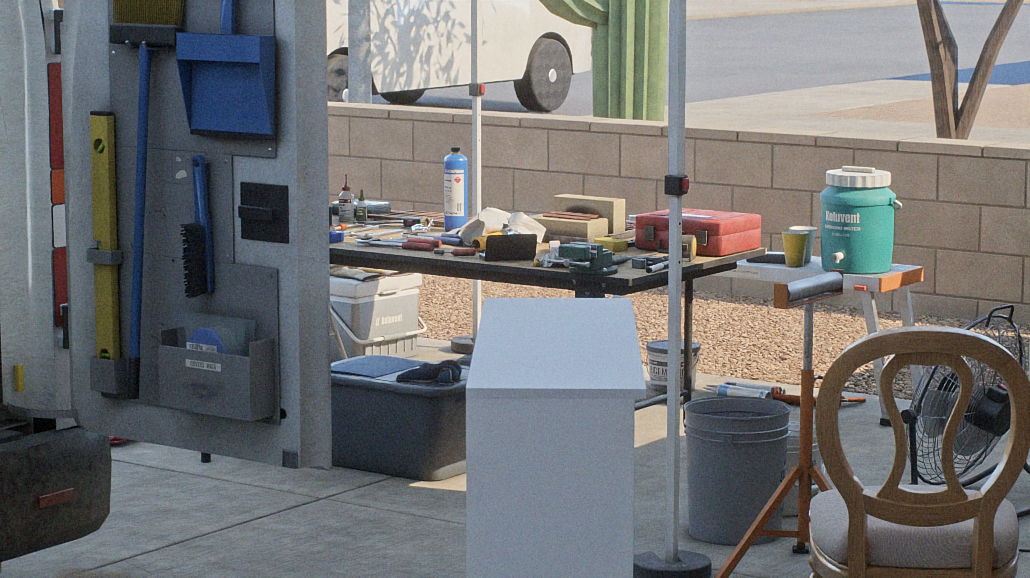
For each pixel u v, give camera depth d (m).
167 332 5.107
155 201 5.154
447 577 6.349
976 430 7.106
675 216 6.195
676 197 6.185
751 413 6.875
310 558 6.533
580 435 4.292
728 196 10.957
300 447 5.011
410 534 6.785
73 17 5.286
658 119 13.773
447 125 11.827
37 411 5.384
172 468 7.579
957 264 10.341
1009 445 5.003
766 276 8.394
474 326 9.584
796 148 10.723
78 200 5.296
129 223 5.207
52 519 5.451
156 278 5.181
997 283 10.244
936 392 6.899
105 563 6.481
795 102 21.871
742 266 8.445
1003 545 5.090
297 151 4.916
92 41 5.209
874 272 8.216
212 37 4.922
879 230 8.193
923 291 10.452
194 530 6.824
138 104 5.077
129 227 5.209
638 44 13.598
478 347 4.675
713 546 6.659
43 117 5.409
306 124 4.926
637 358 4.562
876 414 8.395
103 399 5.330
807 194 10.720
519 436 4.295
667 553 6.343
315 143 4.936
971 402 6.936
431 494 7.249
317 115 4.928
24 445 5.393
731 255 7.043
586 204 7.428
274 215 4.966
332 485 7.360
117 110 5.185
